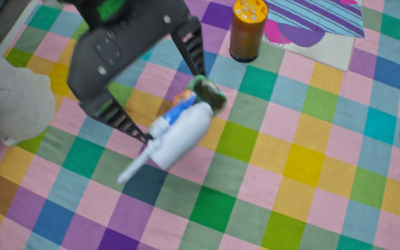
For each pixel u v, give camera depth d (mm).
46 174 609
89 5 239
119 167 614
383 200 586
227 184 602
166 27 295
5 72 498
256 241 566
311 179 603
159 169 612
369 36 716
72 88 264
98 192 598
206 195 595
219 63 690
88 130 641
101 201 592
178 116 342
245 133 636
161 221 579
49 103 640
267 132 636
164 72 684
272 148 625
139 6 269
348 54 697
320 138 631
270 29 719
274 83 673
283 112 650
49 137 636
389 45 708
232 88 670
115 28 262
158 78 679
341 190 595
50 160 619
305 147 625
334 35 715
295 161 616
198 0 752
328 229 570
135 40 279
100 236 569
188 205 589
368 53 700
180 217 582
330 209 583
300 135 633
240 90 668
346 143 627
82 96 270
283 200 590
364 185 597
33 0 769
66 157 621
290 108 653
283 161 616
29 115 589
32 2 767
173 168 613
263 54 698
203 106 326
